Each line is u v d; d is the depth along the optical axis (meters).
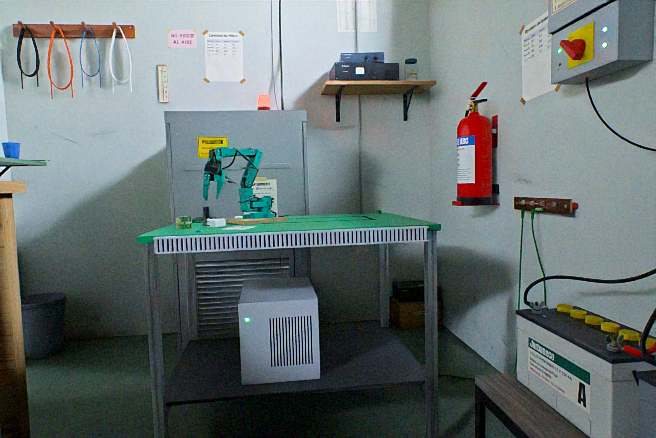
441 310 2.500
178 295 1.902
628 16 1.058
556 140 1.454
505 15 1.740
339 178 2.578
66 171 2.404
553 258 1.493
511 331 1.782
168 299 2.517
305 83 2.515
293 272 1.951
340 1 2.503
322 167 2.562
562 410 0.984
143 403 1.699
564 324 1.030
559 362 0.988
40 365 2.106
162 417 1.220
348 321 2.648
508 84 1.736
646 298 1.120
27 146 2.372
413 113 2.599
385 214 1.743
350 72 2.293
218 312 1.924
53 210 2.411
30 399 1.759
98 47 2.376
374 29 2.536
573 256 1.391
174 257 1.888
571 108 1.375
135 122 2.426
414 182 2.631
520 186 1.678
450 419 1.521
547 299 1.535
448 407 1.602
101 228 2.447
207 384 1.356
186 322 1.914
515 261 1.733
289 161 1.913
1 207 1.365
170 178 1.862
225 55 2.453
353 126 2.565
